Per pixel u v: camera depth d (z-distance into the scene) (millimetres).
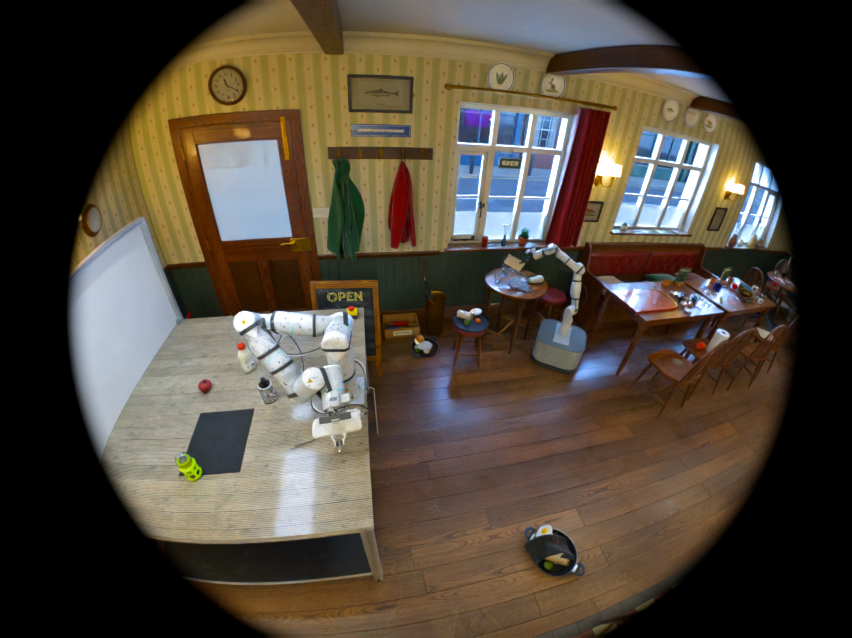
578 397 2864
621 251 3721
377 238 3092
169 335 1920
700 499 2021
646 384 3030
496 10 1412
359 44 2148
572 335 3154
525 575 1678
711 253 4179
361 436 1437
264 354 1321
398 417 2590
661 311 2798
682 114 2928
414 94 2450
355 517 1139
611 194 3330
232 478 1213
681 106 2875
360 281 2632
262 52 2040
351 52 2177
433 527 1900
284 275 3100
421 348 3228
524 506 2031
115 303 1431
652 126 2961
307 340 1974
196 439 1335
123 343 1478
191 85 2038
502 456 2343
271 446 1356
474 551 1789
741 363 3102
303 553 1526
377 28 1942
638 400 2851
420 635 1407
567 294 4026
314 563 1491
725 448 2382
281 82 2201
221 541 1020
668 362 2648
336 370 1375
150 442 1288
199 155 2337
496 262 3532
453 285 3588
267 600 1465
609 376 3110
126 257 1529
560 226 3211
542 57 2397
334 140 2528
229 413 1474
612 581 1621
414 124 2584
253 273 3017
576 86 2629
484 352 3322
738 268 4514
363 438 1429
